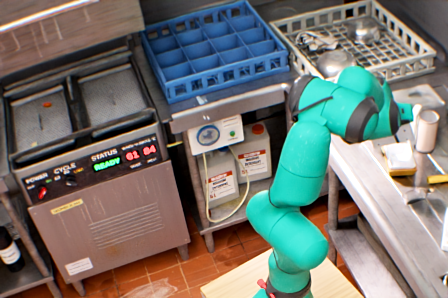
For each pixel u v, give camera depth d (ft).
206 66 7.799
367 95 4.581
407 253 5.792
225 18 8.272
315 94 4.422
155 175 8.026
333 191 7.861
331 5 8.840
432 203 6.221
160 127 7.513
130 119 7.511
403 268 5.874
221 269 9.527
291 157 4.452
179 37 8.154
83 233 8.320
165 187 8.248
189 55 8.009
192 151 7.957
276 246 4.933
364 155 6.720
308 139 4.338
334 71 7.405
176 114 7.320
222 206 9.487
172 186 8.281
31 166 7.175
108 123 7.385
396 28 7.974
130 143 7.437
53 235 8.138
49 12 5.513
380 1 8.722
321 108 4.410
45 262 8.930
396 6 8.328
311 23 8.530
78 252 8.552
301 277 5.316
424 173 6.490
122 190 8.009
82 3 5.573
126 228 8.542
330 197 7.973
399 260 5.907
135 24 6.201
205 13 8.417
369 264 8.067
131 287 9.457
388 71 7.324
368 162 6.649
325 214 10.045
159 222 8.702
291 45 7.610
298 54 7.478
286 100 7.985
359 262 8.100
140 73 8.165
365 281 7.909
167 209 8.569
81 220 8.130
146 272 9.616
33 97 8.339
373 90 4.618
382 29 8.296
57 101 8.238
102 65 8.634
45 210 7.763
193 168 8.266
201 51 8.026
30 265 8.921
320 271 6.142
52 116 8.029
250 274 6.187
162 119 7.389
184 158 10.231
